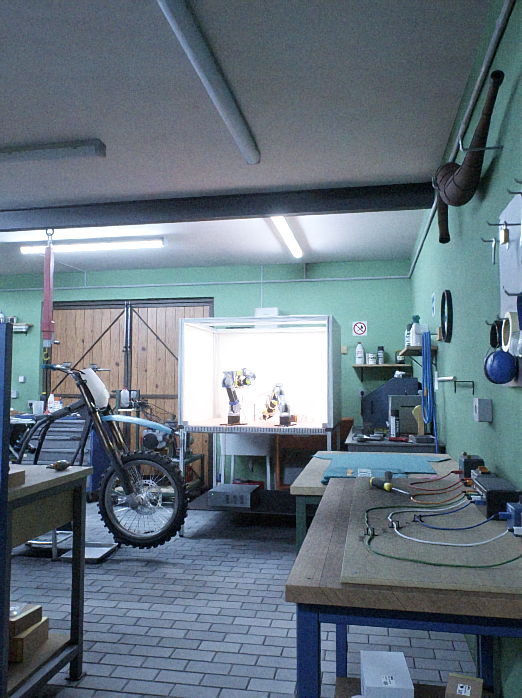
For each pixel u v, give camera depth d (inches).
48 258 167.95
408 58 91.88
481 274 88.08
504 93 71.96
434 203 140.52
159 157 132.18
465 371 103.96
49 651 89.70
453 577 40.61
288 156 131.55
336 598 39.76
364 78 97.91
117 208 165.79
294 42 87.58
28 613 90.13
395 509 62.53
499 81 65.27
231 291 253.07
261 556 159.50
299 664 40.69
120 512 213.82
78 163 135.82
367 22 82.72
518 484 67.39
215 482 216.39
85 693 89.02
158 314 263.87
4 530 73.74
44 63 93.37
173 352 261.26
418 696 76.86
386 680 71.30
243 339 219.57
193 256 235.18
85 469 95.05
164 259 240.90
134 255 233.40
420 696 76.86
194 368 198.00
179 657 100.67
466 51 89.93
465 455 80.05
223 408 219.36
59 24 83.23
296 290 247.62
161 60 92.49
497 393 77.96
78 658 93.59
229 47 88.90
